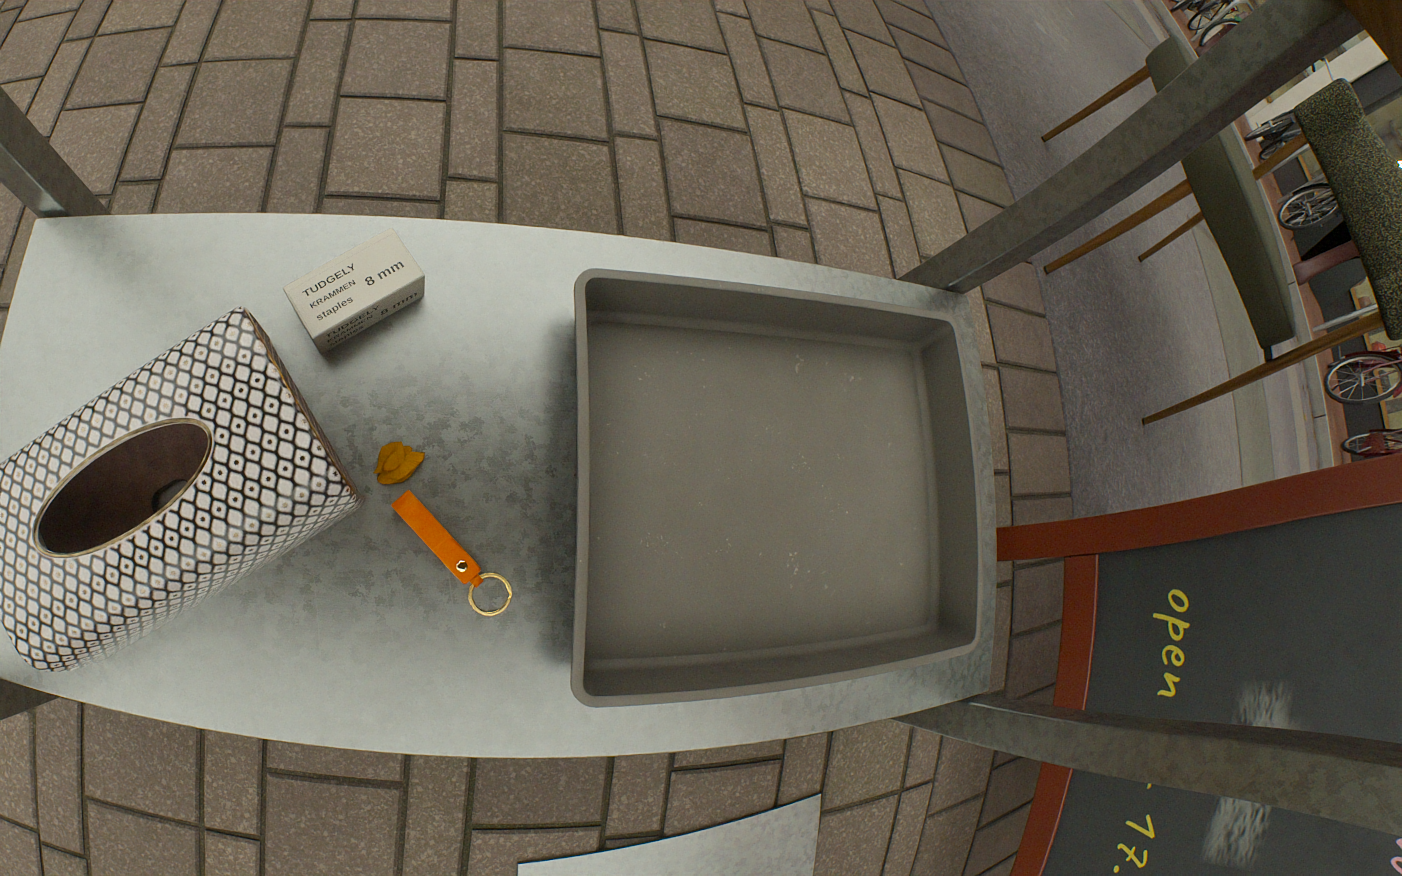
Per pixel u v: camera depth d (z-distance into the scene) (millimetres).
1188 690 182
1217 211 270
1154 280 697
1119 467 592
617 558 386
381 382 420
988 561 381
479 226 450
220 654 374
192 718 362
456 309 433
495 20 758
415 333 429
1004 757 493
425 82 726
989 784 487
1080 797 272
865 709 356
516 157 696
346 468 405
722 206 685
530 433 411
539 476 404
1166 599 251
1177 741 109
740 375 418
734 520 392
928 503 391
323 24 756
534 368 423
